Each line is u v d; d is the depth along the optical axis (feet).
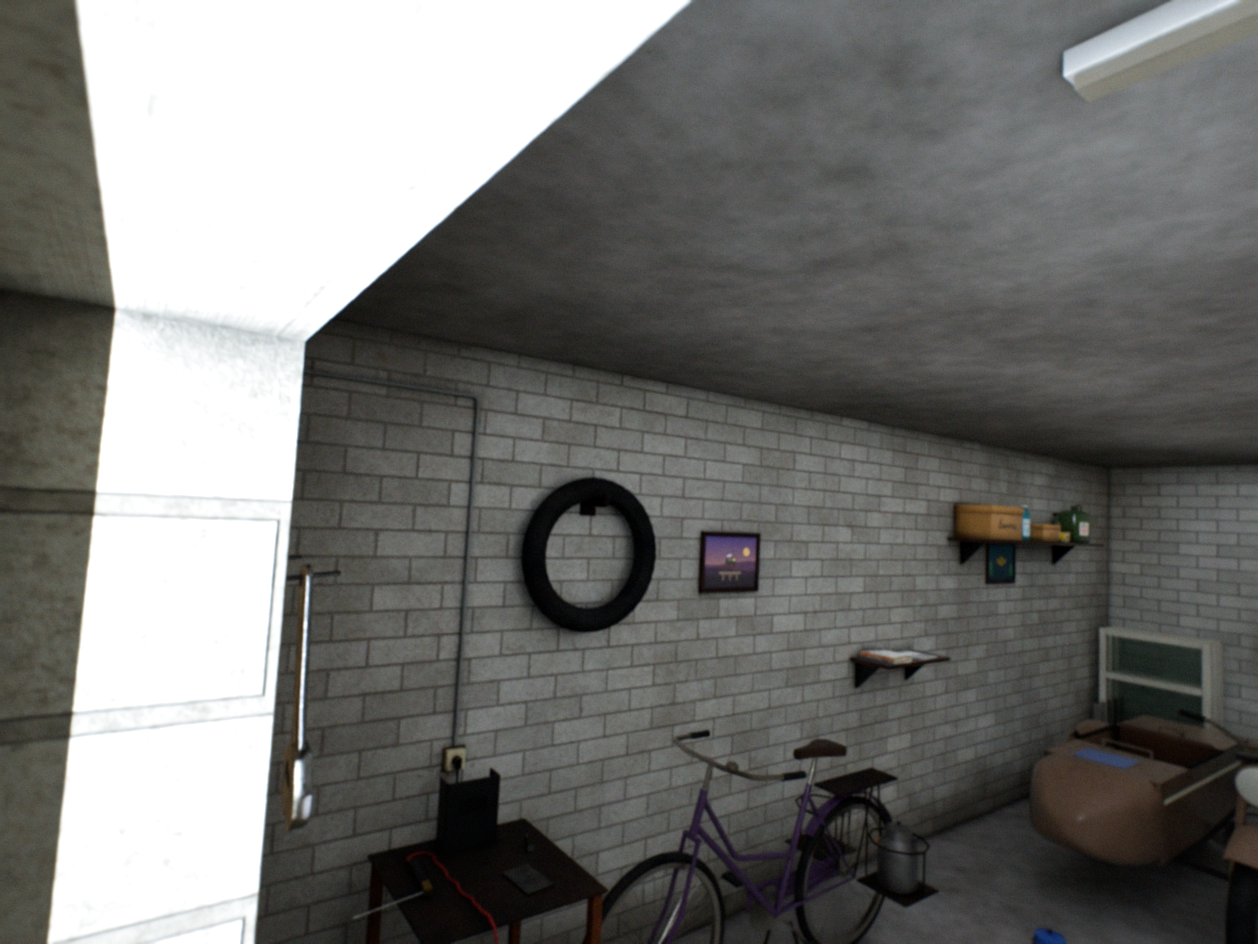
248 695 1.136
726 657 11.450
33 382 0.992
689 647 10.998
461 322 7.901
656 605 10.642
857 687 13.301
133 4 0.388
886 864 10.084
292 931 7.616
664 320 7.398
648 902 10.397
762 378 10.158
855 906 11.780
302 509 7.795
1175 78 3.115
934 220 4.672
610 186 4.423
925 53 3.035
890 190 4.287
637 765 10.352
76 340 1.021
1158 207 4.329
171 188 0.622
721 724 11.344
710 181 4.289
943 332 7.313
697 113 3.574
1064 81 3.175
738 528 11.691
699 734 10.132
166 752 1.070
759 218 4.780
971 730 15.719
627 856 10.202
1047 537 16.532
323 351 7.971
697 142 3.851
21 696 0.975
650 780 10.483
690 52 3.107
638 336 8.120
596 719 9.959
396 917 8.264
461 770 8.778
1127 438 14.323
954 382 9.757
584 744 9.832
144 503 1.063
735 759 11.502
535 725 9.396
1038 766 12.697
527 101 0.461
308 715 7.771
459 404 8.901
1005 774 16.532
